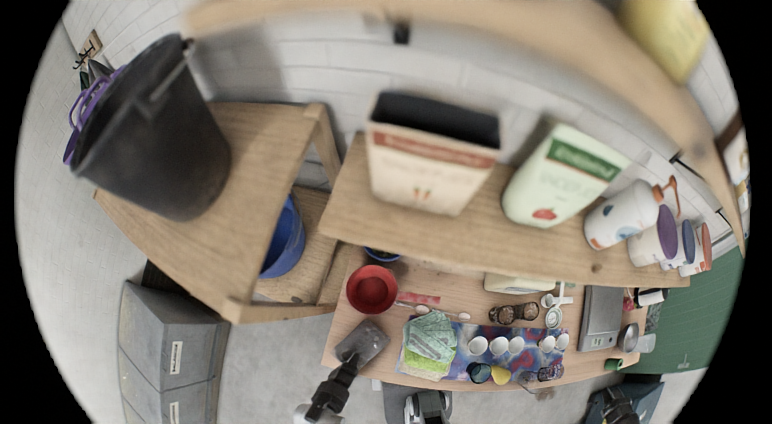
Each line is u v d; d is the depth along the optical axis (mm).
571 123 328
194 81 259
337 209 449
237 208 364
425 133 357
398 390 1193
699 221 270
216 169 345
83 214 510
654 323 663
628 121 251
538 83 292
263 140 422
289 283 719
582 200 314
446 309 780
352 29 302
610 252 393
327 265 748
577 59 61
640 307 644
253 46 349
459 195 362
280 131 430
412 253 415
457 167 296
